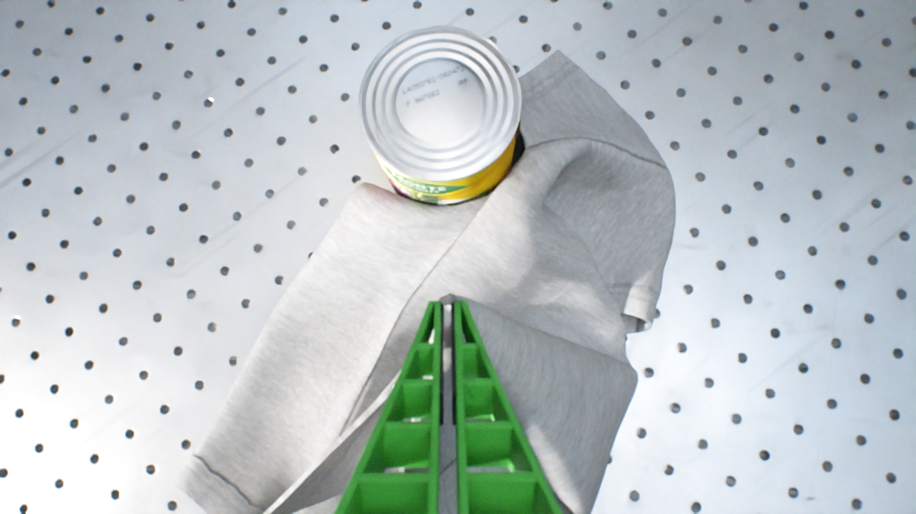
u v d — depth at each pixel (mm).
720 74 371
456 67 270
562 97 353
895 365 340
